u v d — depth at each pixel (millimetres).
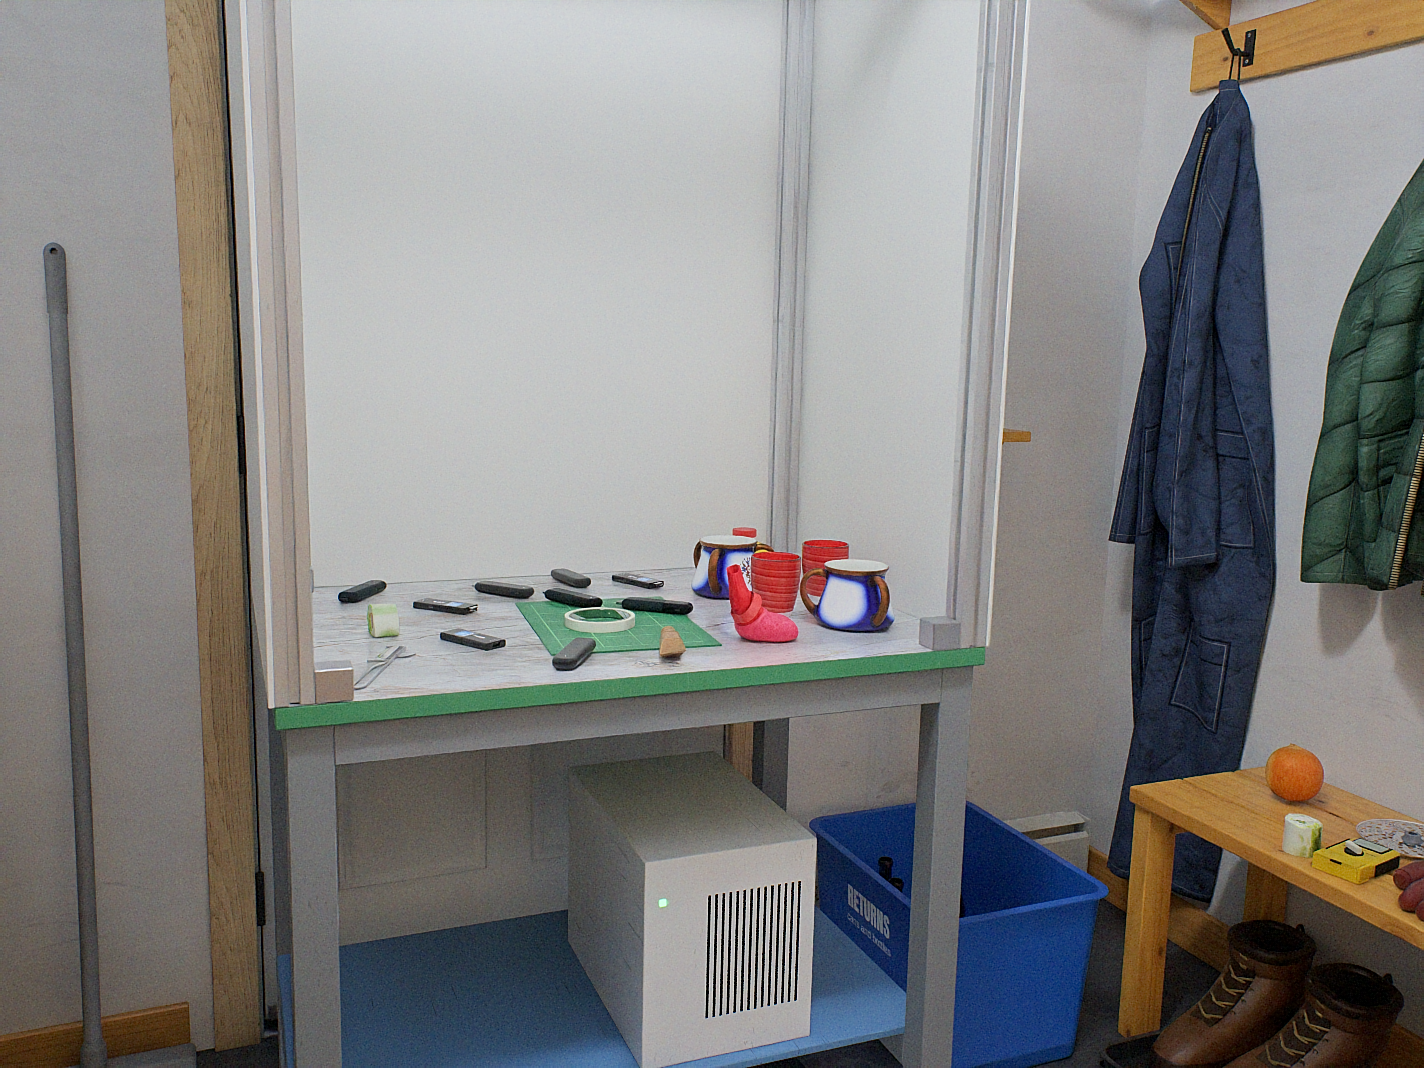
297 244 1213
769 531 2128
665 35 1935
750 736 2336
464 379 1904
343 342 1829
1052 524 2556
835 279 1950
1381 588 1917
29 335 1781
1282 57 2143
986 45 1490
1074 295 2484
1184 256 2233
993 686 2563
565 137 1902
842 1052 2072
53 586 1845
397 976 1827
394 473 1887
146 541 1884
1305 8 2097
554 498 1988
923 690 1589
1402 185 1965
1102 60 2420
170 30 1775
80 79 1756
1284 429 2192
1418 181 1854
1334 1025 1864
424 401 1886
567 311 1947
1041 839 2603
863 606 1656
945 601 1689
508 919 2009
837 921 2219
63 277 1764
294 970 1339
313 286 1801
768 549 1891
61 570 1845
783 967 1660
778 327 2071
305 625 1275
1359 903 1680
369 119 1793
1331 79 2077
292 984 1356
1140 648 2436
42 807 1888
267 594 1256
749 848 1611
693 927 1598
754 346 2077
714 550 1829
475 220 1872
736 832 1660
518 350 1928
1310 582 1993
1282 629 2215
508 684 1380
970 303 1539
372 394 1856
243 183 1305
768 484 2123
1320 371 2118
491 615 1713
